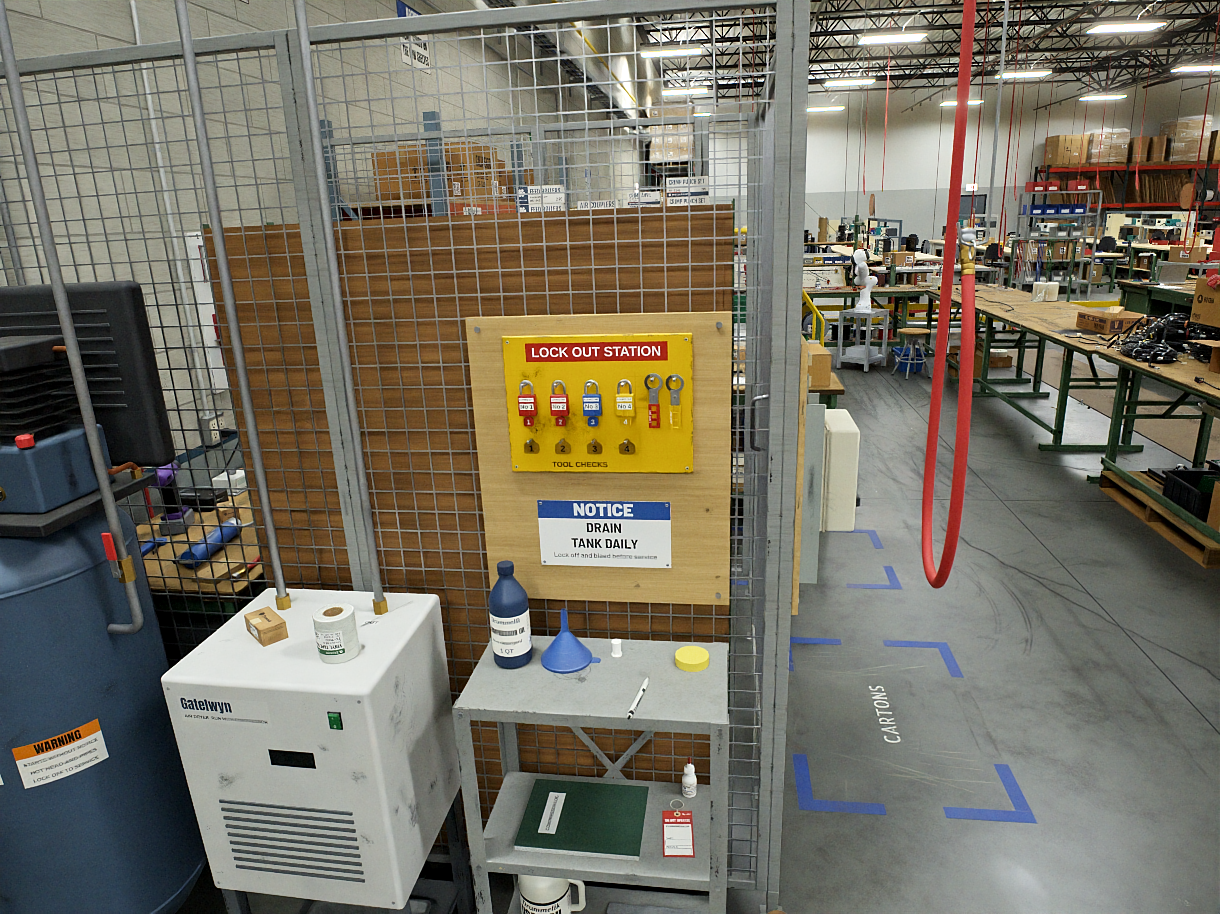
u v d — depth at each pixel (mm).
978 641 3288
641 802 1817
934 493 5010
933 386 1280
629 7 1423
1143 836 2220
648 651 1740
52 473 1497
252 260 1719
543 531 1754
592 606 1857
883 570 3977
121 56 1585
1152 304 8675
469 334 1642
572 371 1621
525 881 1815
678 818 1779
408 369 1743
